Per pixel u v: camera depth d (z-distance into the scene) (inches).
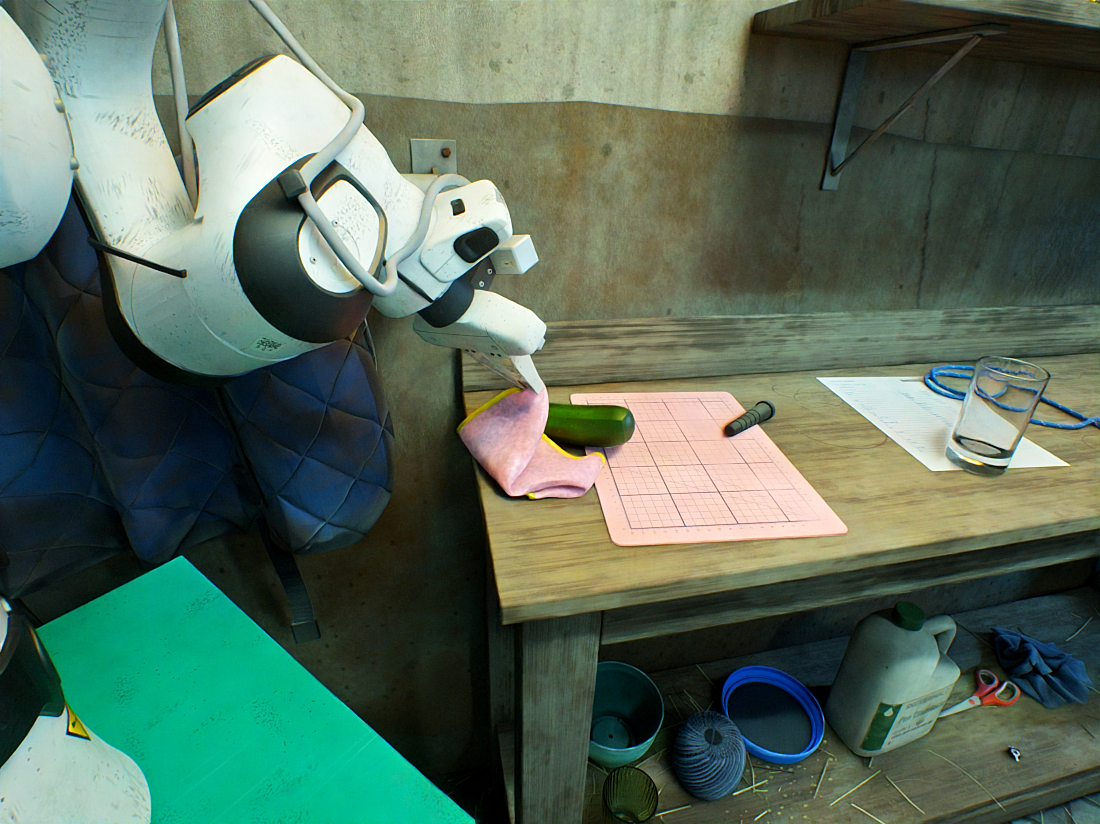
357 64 22.94
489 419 23.56
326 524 24.50
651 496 21.54
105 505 24.43
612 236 28.43
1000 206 32.75
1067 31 20.42
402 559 34.33
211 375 14.26
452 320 18.15
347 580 34.12
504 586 17.24
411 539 33.83
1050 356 37.86
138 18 12.26
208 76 21.98
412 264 15.65
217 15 21.20
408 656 38.00
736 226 29.66
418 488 32.38
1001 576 50.03
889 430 27.21
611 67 25.09
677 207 28.51
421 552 34.42
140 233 13.55
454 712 41.53
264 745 12.97
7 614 9.40
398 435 30.64
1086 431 27.90
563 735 21.25
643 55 25.16
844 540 19.72
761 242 30.38
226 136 11.91
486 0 22.95
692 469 23.34
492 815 41.84
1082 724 40.20
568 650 19.19
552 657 19.16
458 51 23.53
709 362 31.98
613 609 18.90
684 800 35.21
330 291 12.14
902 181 30.63
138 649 15.14
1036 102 30.39
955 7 18.38
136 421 21.09
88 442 22.32
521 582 17.42
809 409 29.07
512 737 38.60
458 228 15.77
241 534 31.16
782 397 30.28
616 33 24.53
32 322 19.86
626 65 25.19
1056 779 36.70
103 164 12.83
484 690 41.18
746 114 27.30
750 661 44.87
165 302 12.40
